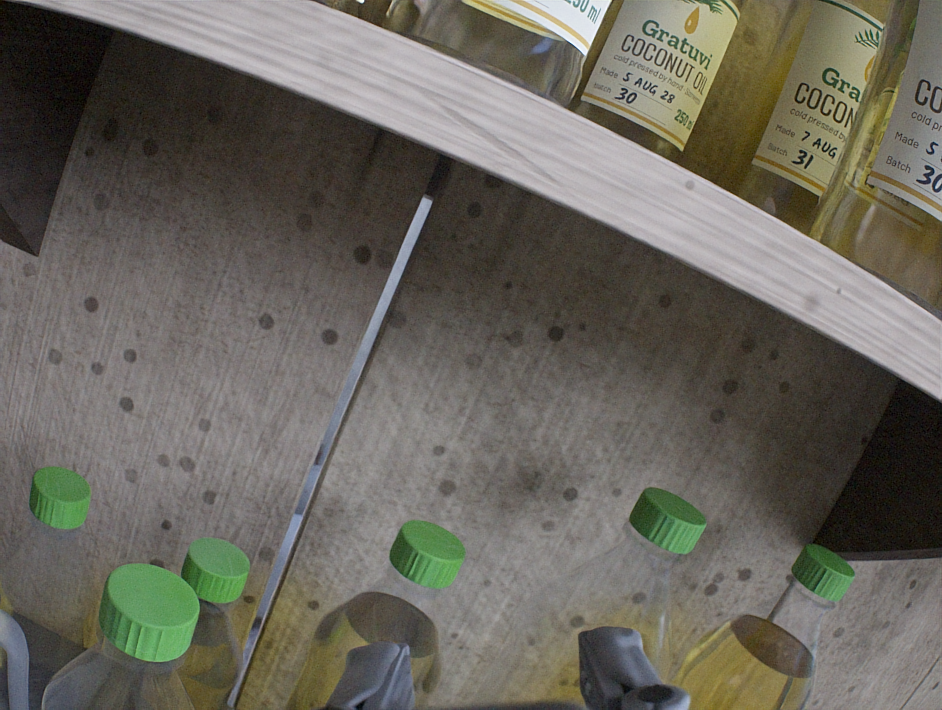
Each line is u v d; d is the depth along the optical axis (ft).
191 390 1.363
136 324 1.322
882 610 1.645
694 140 1.300
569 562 1.516
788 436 1.475
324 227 1.301
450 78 0.560
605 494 1.478
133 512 1.424
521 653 1.572
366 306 1.344
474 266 1.337
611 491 1.477
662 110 0.987
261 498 1.432
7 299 1.289
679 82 0.980
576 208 0.595
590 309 1.372
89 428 1.370
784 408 1.457
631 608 1.561
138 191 1.258
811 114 0.996
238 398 1.374
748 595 1.580
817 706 1.719
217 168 1.259
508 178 0.585
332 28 0.544
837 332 0.638
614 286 1.364
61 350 1.324
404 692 0.490
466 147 0.575
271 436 1.398
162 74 1.206
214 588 1.148
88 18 0.525
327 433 7.193
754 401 1.447
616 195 0.592
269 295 1.326
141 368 1.345
